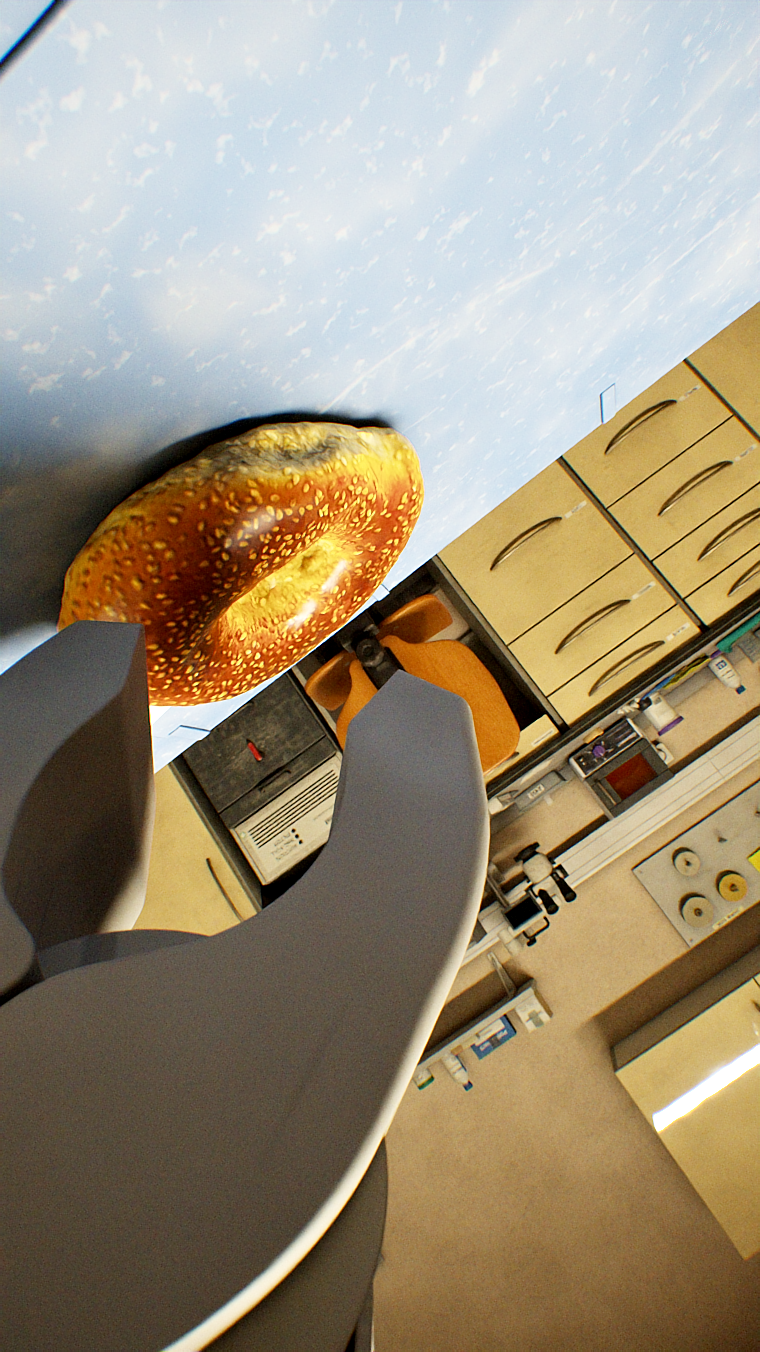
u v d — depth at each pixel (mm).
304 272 169
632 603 2449
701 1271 2647
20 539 186
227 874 2556
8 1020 98
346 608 255
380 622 1976
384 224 171
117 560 186
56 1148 90
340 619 258
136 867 182
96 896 165
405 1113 2913
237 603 230
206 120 130
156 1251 85
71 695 142
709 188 229
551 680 2458
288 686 2669
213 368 177
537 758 2407
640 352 290
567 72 165
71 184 126
